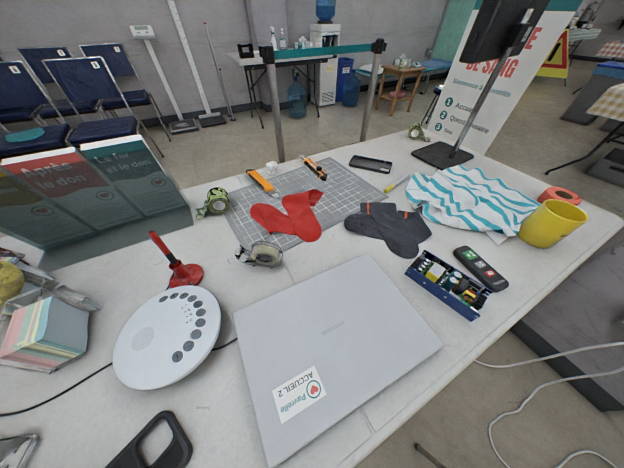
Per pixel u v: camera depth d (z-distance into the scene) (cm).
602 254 71.1
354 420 29.8
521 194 64.8
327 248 50.8
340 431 29.0
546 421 84.1
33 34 198.4
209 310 35.8
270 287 43.7
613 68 254.8
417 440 80.4
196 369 33.9
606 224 56.6
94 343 36.4
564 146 248.1
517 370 95.8
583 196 183.3
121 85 247.0
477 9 144.3
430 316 39.8
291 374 31.8
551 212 46.0
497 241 52.0
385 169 75.2
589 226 56.1
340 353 33.7
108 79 173.7
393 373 31.9
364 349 34.1
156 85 261.2
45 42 204.2
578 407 87.1
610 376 80.0
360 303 39.3
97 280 44.7
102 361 34.6
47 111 196.6
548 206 50.4
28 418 29.8
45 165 37.5
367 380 31.3
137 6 216.3
